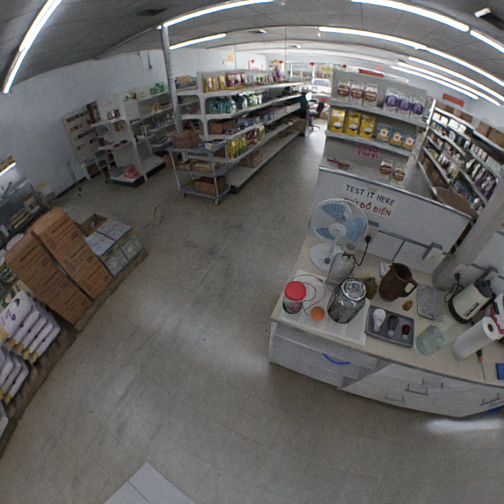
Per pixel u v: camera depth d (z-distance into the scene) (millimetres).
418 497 626
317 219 1165
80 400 1243
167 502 787
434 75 5254
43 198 2357
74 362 1477
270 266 2266
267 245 2486
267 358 1599
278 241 2527
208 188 2947
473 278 859
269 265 2276
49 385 1266
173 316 1876
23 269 1079
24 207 3108
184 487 893
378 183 858
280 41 5063
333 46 5258
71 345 1592
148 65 4549
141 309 1922
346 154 2081
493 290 810
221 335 1748
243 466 1029
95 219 2453
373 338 800
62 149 3549
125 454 1007
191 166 2879
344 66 5392
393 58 4884
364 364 915
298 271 1074
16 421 882
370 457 977
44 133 2962
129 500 738
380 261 1097
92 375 1421
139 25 2085
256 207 3030
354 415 1224
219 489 903
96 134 4211
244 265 2287
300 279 1039
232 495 873
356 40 3721
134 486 832
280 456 1073
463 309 750
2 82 1264
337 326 854
